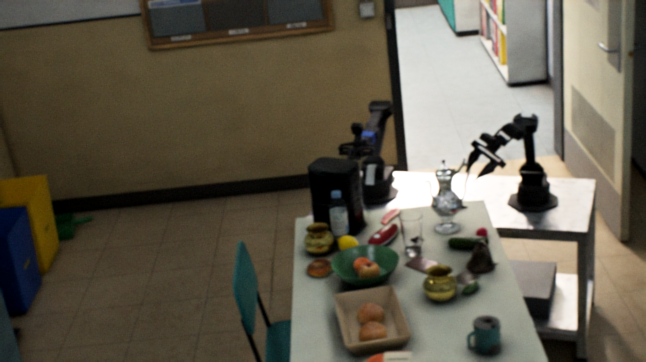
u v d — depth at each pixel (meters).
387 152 5.680
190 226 5.450
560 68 5.488
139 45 5.370
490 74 7.377
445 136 6.299
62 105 5.511
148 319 4.556
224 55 5.405
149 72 5.438
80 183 5.723
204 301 4.655
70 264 5.173
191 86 5.479
